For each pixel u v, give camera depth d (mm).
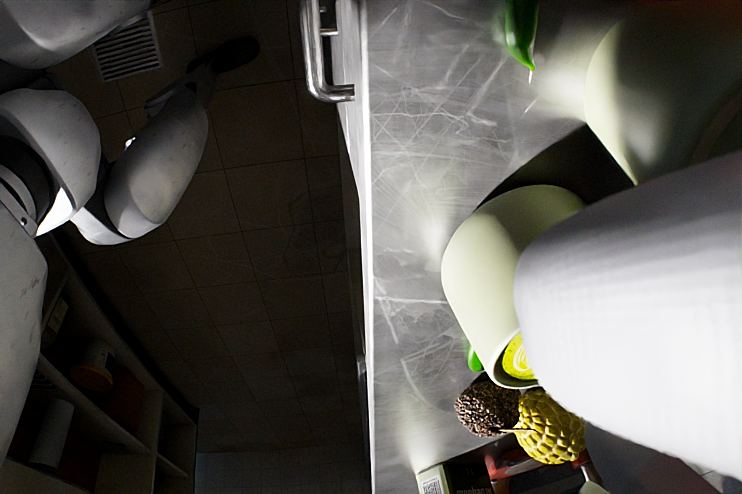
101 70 839
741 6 88
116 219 379
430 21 127
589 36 133
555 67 143
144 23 786
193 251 1323
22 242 215
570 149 174
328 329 1734
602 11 125
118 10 340
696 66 90
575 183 189
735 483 466
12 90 242
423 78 143
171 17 793
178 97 570
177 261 1344
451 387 329
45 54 265
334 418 2420
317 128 1083
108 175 378
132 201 378
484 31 131
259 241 1337
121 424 1535
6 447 168
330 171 1188
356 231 1213
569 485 687
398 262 211
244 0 804
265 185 1188
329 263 1455
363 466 2635
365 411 1186
